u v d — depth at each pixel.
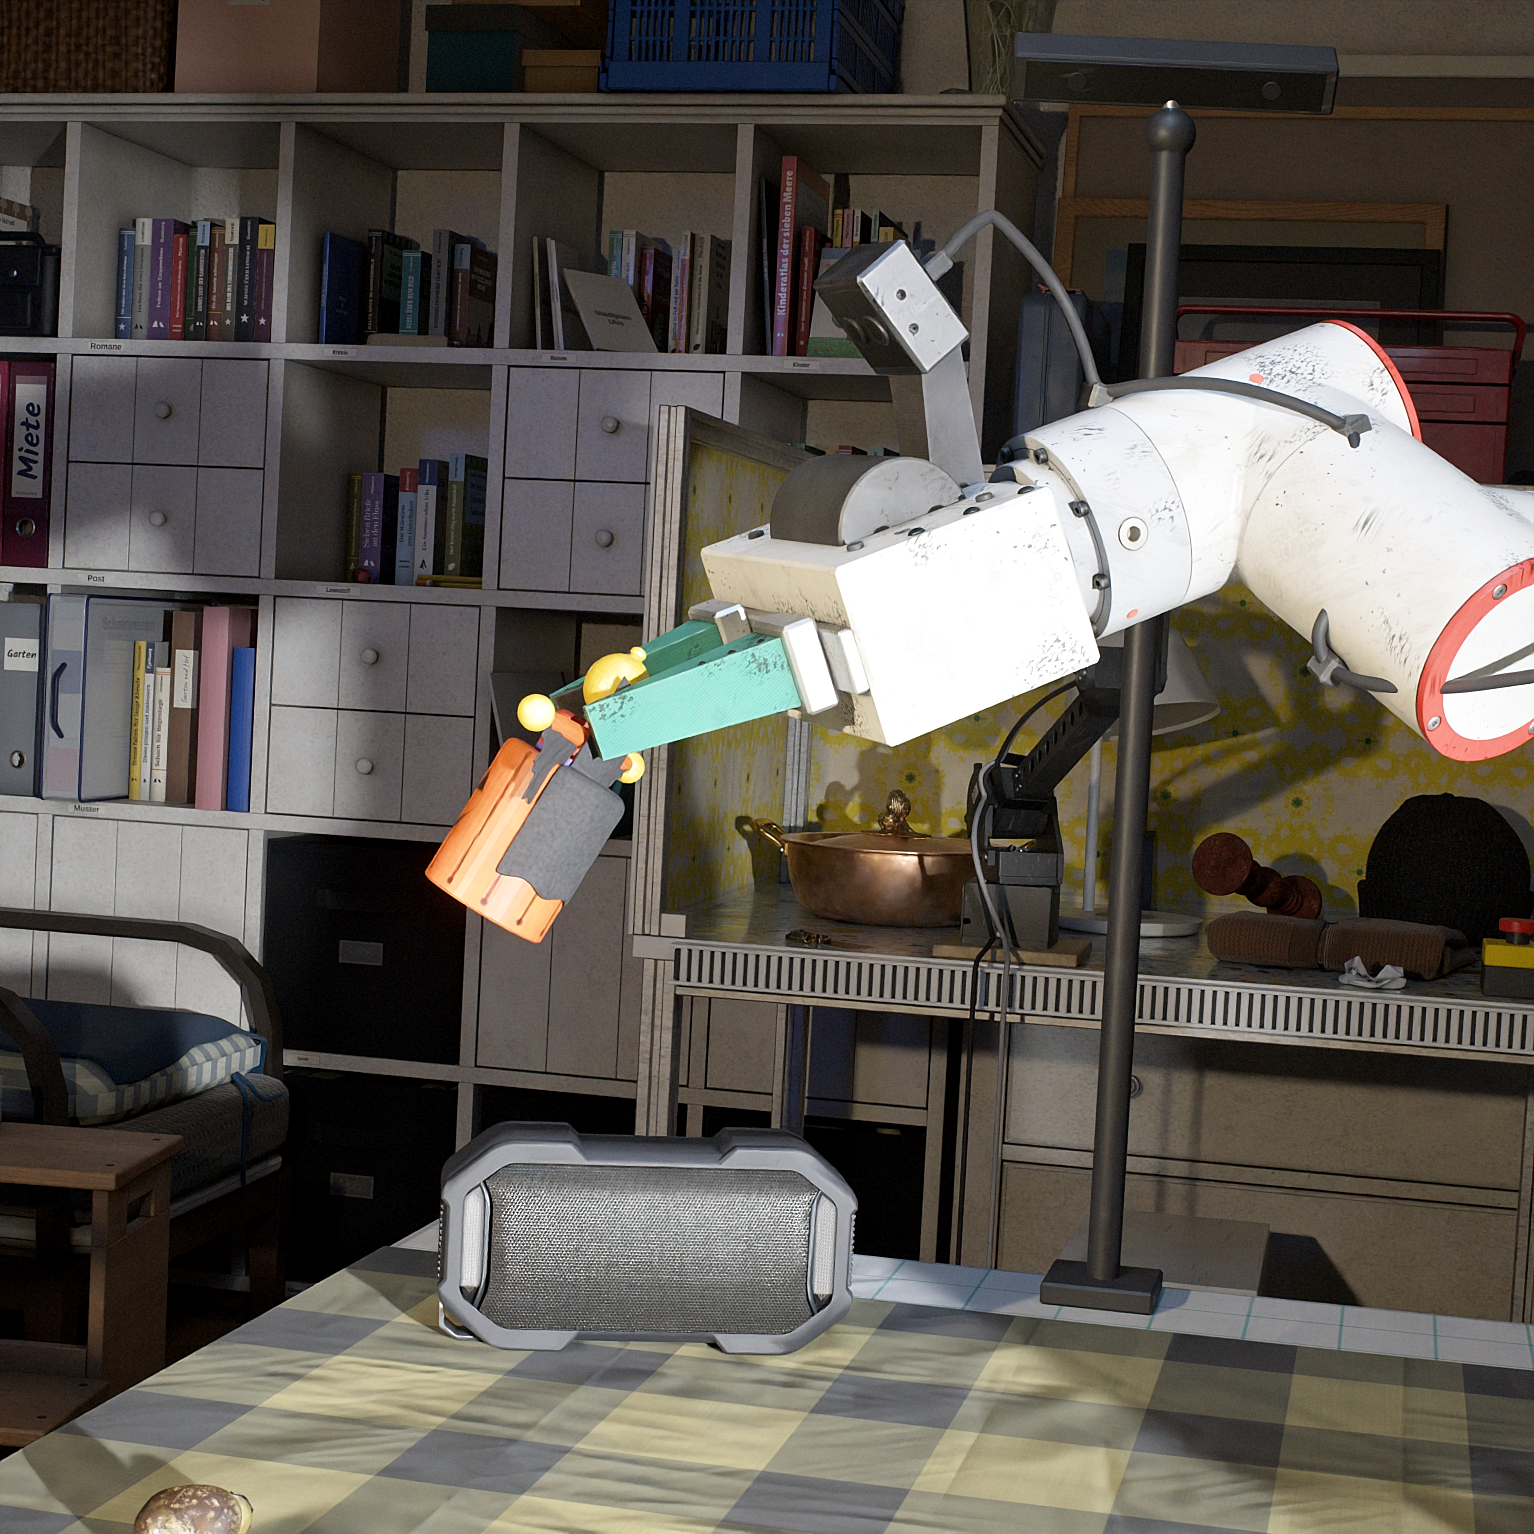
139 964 4.102
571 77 3.909
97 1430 1.110
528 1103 3.977
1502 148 3.954
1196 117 4.062
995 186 3.749
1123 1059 1.424
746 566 0.941
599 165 4.241
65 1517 1.002
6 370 4.121
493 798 0.892
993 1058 3.727
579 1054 3.939
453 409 4.413
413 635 3.977
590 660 4.372
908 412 0.938
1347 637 0.904
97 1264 2.906
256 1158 3.829
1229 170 4.044
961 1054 3.740
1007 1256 3.735
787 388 4.068
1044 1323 1.373
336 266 4.119
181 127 4.088
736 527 3.277
